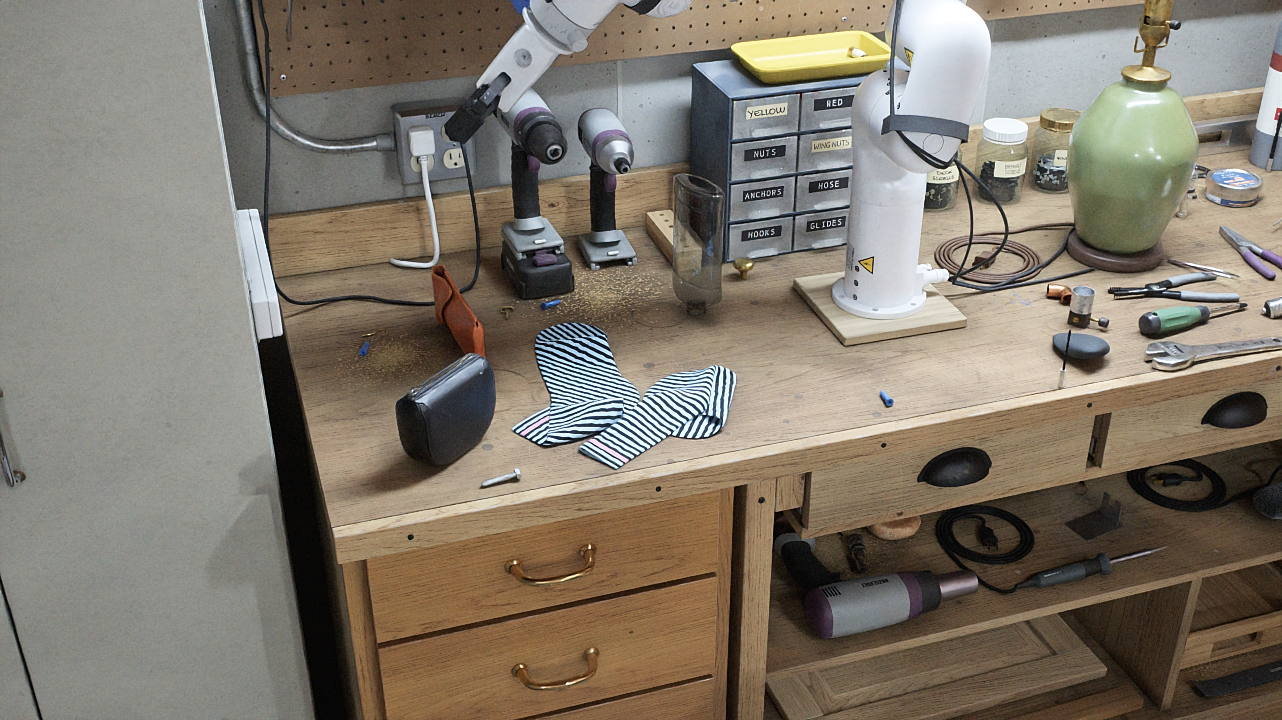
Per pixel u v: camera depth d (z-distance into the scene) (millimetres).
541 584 1601
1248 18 2349
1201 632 2265
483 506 1529
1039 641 2337
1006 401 1711
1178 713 2207
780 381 1753
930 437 1681
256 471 1681
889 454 1674
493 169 2053
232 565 1734
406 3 1872
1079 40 2265
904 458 1739
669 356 1807
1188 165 1925
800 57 2047
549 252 1963
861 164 1796
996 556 2085
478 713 1723
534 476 1577
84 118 1424
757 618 1806
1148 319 1834
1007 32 2215
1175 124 1905
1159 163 1903
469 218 2051
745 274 1991
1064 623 2361
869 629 1927
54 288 1498
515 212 1976
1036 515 2178
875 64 1984
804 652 1913
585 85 2035
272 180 1956
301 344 1837
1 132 1406
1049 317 1894
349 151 1951
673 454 1614
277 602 1781
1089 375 1763
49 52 1384
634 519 1654
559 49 1572
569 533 1634
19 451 1574
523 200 1956
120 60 1409
